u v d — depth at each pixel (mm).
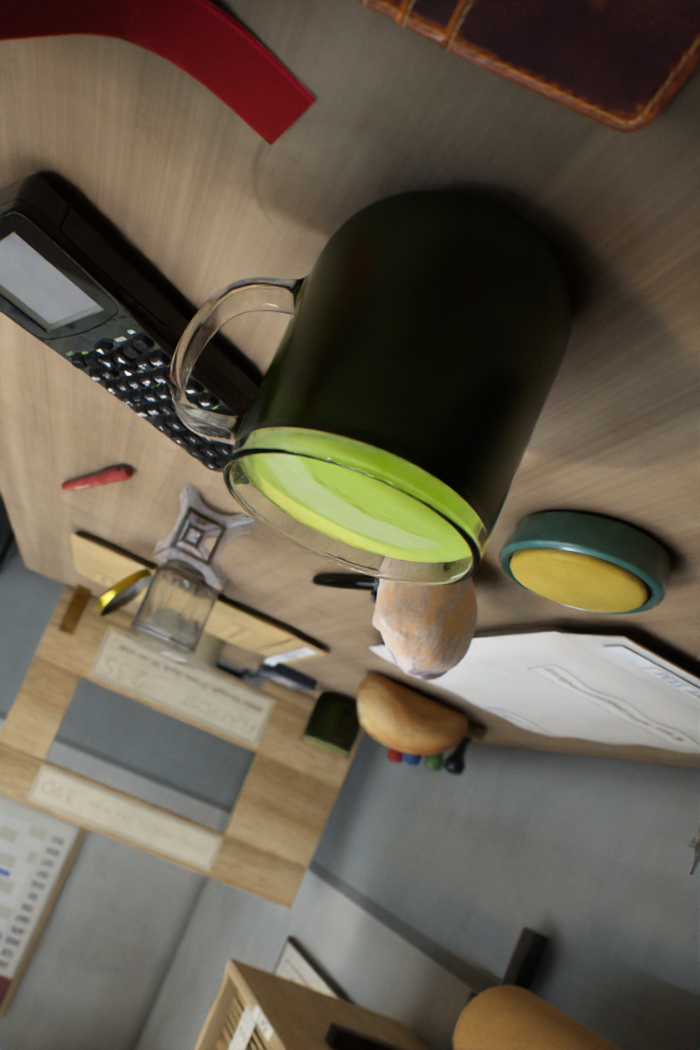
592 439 315
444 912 1108
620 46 165
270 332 336
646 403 280
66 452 622
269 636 935
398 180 230
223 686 1426
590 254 228
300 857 1460
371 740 1621
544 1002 695
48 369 475
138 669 1394
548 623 544
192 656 1160
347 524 276
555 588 409
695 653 487
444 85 196
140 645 1279
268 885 1449
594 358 269
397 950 1184
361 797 1548
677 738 616
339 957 1352
